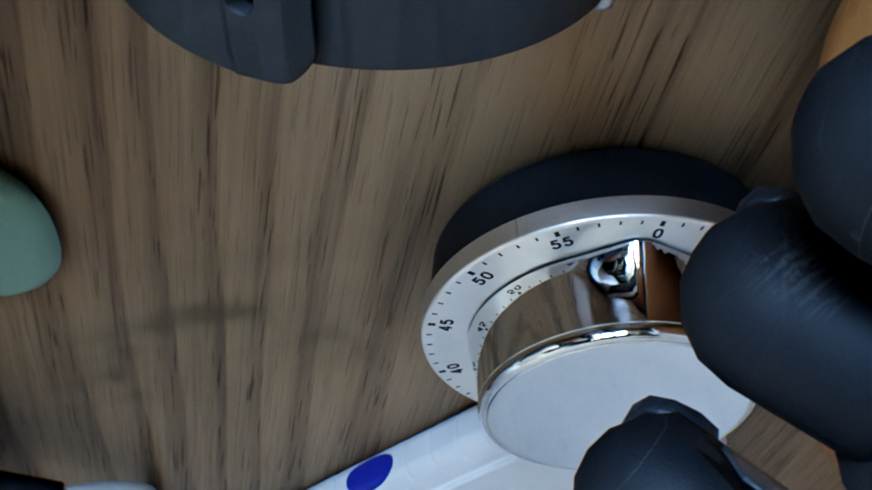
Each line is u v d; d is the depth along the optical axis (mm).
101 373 290
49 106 210
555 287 214
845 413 78
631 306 207
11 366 287
